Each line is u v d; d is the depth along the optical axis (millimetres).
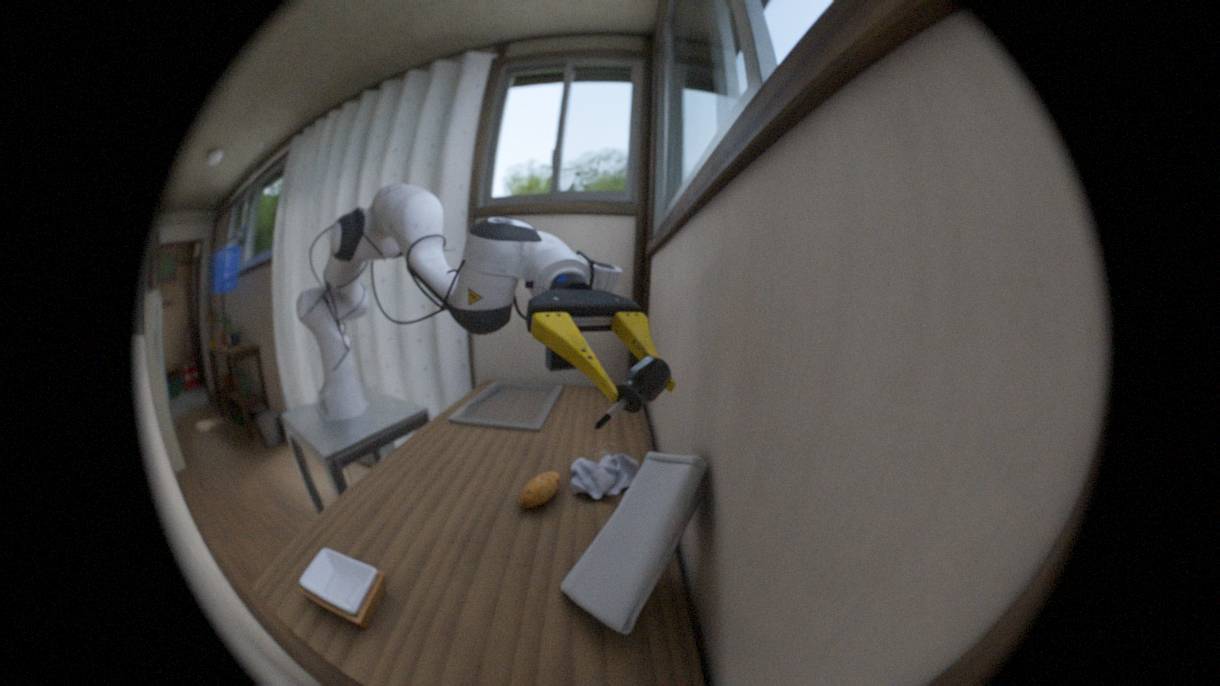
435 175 1090
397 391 1298
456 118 959
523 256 407
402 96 876
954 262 63
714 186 327
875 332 114
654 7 744
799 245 181
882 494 96
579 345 283
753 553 211
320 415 604
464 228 1148
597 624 284
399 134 960
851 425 128
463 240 1159
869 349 119
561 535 447
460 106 946
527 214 1179
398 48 697
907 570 65
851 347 133
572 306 330
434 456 624
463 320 417
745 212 271
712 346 383
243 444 983
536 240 410
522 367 1322
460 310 412
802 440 174
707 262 409
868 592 82
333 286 533
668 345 710
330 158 921
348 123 909
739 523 250
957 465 58
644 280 1242
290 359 1227
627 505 369
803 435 173
